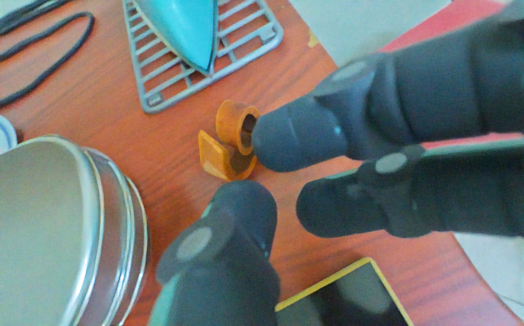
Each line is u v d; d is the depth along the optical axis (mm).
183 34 197
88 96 287
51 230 138
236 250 66
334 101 67
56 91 312
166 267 69
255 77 225
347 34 712
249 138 184
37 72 344
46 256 133
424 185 70
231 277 57
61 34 361
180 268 65
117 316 154
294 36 228
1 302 130
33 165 162
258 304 54
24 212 150
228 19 261
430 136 58
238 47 243
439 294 136
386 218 82
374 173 82
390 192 75
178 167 216
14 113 325
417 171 73
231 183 94
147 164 227
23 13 409
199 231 74
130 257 148
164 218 203
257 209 83
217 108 226
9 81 357
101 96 279
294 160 79
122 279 142
